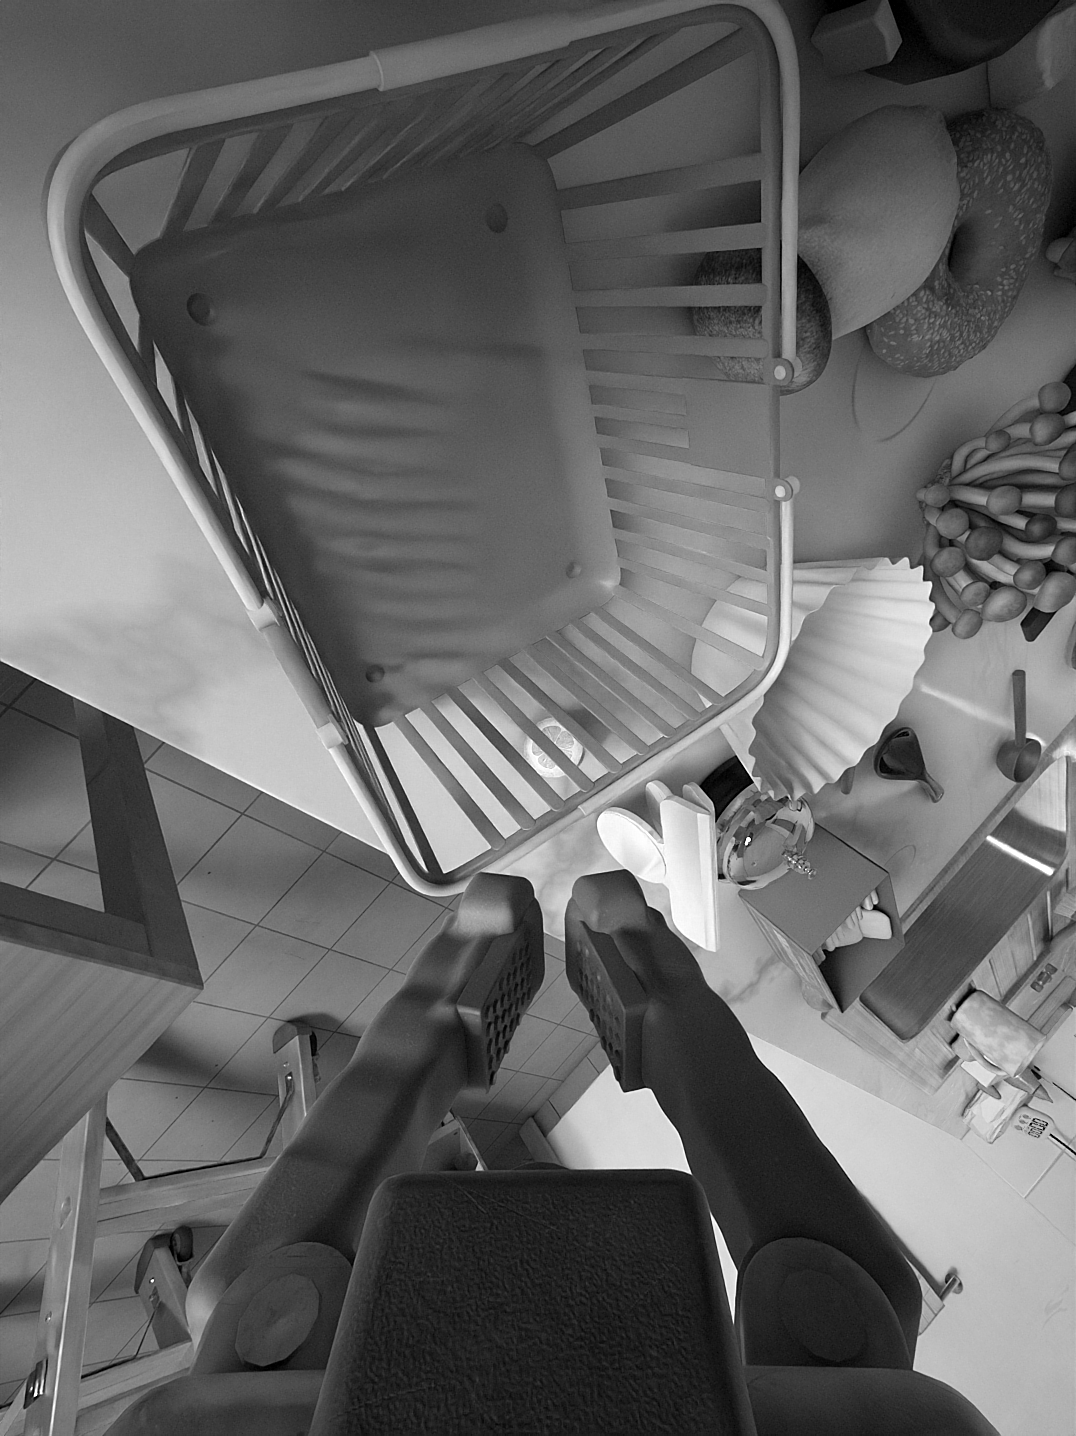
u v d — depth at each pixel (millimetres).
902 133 210
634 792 355
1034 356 375
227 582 201
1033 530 313
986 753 617
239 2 151
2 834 1063
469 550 236
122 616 190
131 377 101
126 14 143
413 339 196
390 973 1690
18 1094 365
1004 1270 1688
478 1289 57
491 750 288
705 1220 62
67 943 349
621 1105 2309
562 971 2113
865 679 353
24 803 1060
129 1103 1431
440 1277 58
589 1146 2296
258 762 232
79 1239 1068
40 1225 1450
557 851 342
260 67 157
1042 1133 1543
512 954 151
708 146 222
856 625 348
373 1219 63
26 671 184
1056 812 892
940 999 987
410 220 182
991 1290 1683
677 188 164
